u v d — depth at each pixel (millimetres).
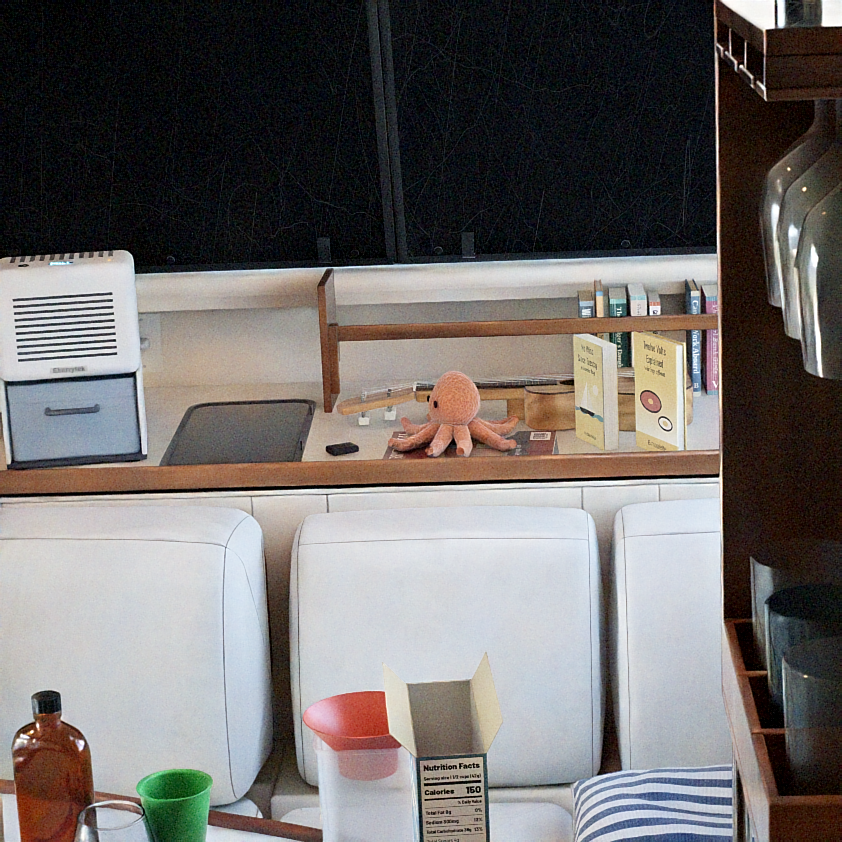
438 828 1991
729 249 1429
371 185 3872
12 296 3445
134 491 3397
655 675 3176
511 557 3193
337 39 3703
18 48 3732
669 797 2901
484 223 3909
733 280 1434
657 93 3744
